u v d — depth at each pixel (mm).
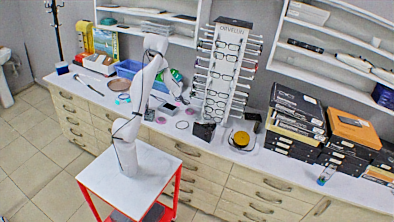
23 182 1614
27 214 1378
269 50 1364
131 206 879
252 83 1542
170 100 1585
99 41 1772
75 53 2214
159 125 1331
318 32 1158
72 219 1462
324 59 1063
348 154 1073
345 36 949
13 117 2310
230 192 1363
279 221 1324
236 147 1184
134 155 952
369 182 1077
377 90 1058
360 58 1043
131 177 1010
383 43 989
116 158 1096
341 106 1322
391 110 1006
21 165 1760
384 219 937
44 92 2881
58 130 2274
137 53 1844
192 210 1722
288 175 1099
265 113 1597
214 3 1350
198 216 1680
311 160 1160
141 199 917
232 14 1341
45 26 2222
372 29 987
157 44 893
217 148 1223
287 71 1209
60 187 1679
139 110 867
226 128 1388
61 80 1648
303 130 1114
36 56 2650
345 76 1208
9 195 1461
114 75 1811
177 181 1240
